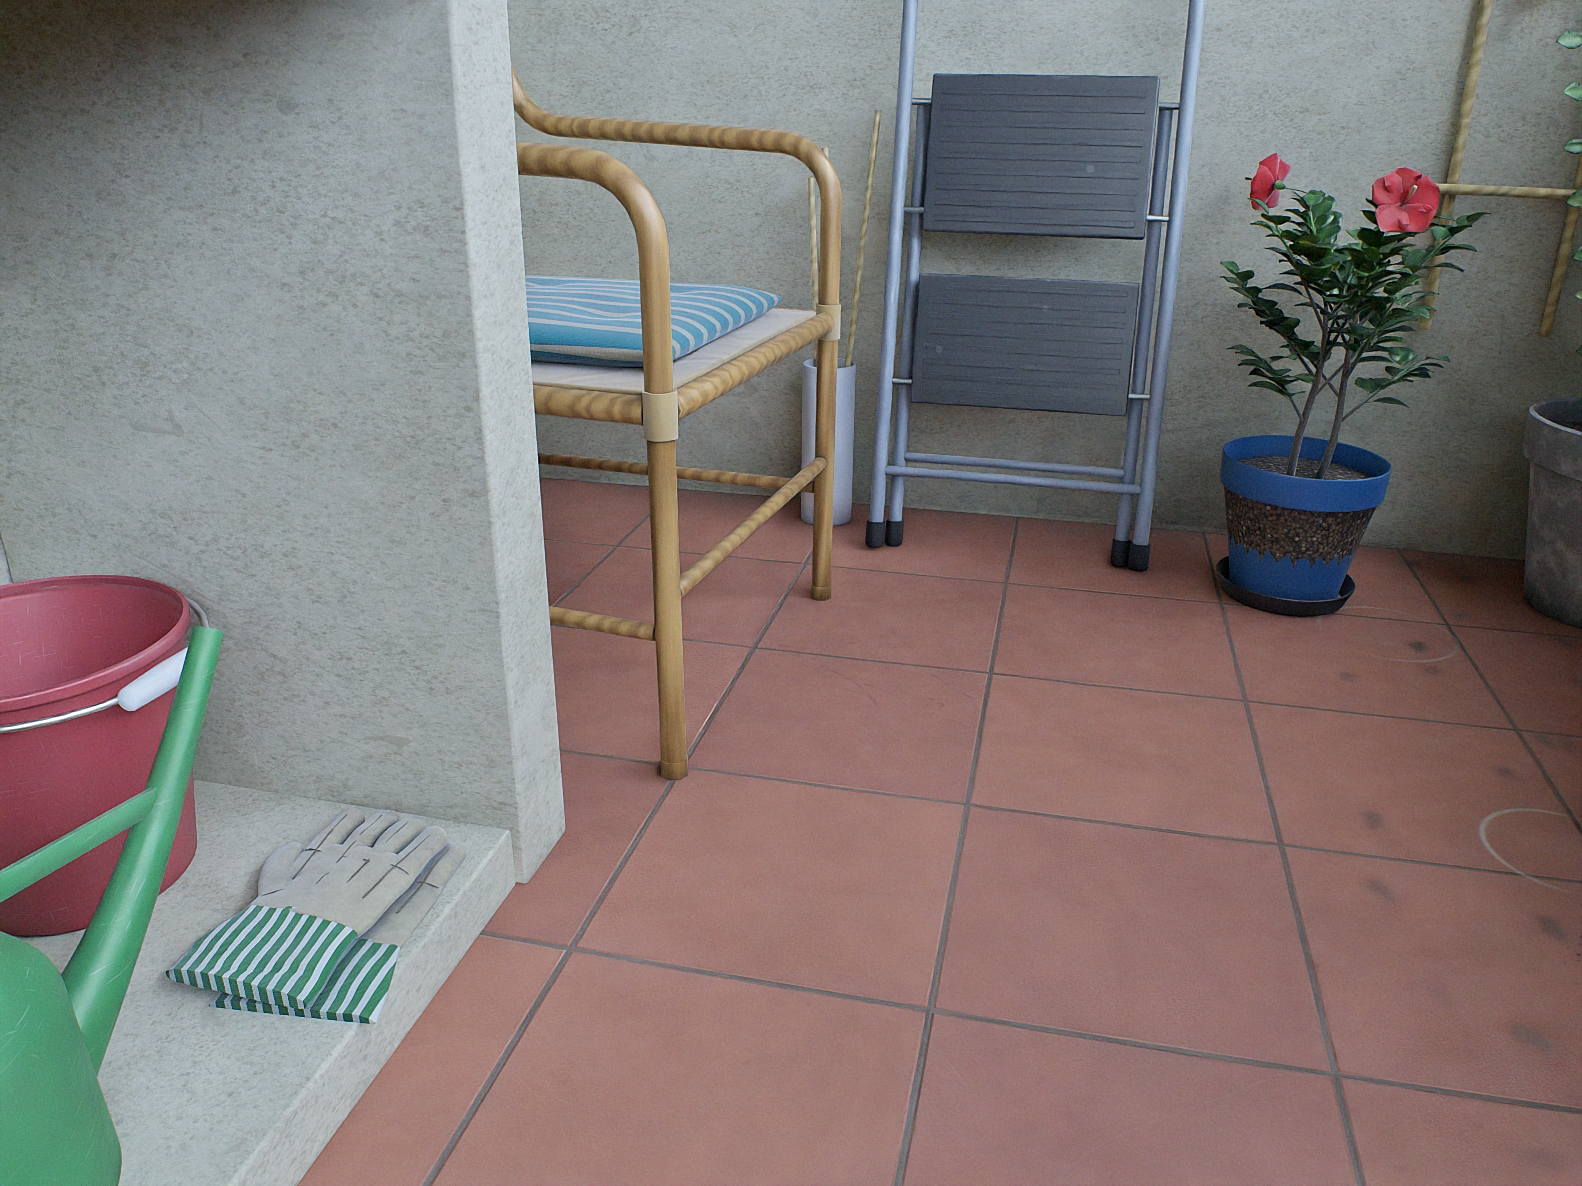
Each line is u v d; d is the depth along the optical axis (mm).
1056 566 1800
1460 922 1026
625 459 2137
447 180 842
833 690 1424
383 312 892
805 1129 819
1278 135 1704
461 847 1009
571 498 2080
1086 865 1104
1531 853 1120
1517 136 1632
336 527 974
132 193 904
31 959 644
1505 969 969
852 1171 787
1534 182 1648
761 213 1919
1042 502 1988
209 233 901
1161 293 1688
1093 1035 903
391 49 816
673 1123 823
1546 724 1354
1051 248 1836
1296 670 1480
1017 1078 863
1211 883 1079
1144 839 1143
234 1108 753
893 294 1770
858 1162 793
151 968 873
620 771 1251
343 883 931
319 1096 784
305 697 1049
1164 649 1534
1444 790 1224
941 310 1756
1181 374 1860
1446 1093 846
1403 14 1611
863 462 2035
